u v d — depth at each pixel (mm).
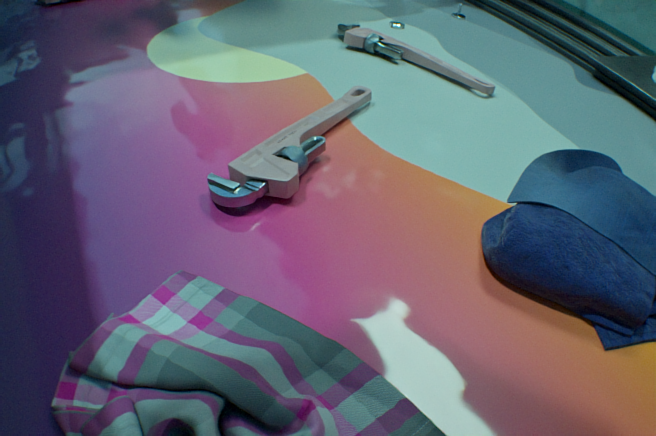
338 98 632
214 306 369
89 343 318
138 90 619
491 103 667
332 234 442
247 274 400
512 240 391
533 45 894
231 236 431
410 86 679
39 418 282
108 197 456
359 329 367
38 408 287
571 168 508
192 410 251
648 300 352
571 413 316
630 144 634
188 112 582
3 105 582
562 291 375
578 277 368
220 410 280
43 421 281
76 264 389
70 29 794
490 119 630
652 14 2065
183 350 305
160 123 560
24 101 591
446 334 368
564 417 313
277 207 464
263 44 753
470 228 463
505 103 673
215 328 354
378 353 352
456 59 777
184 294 375
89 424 271
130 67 672
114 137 533
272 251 421
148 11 863
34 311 348
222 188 449
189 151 521
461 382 336
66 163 492
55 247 401
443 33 869
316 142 514
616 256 375
